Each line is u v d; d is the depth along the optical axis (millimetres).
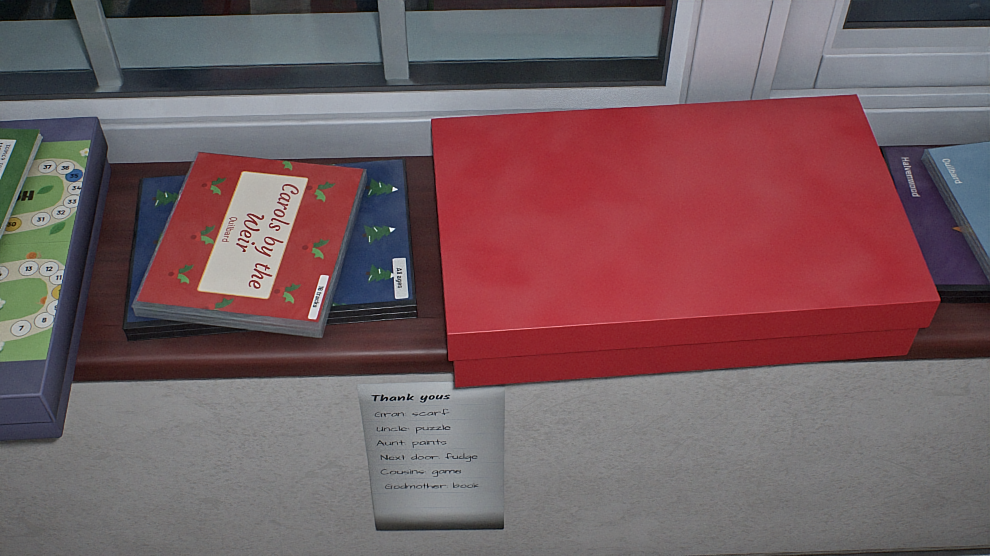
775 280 738
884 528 1056
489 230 764
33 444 904
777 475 977
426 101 865
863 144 813
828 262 747
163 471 940
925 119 880
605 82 867
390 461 928
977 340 789
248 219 820
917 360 856
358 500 986
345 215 822
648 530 1043
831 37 835
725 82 846
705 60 830
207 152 883
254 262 795
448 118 829
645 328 724
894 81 867
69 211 787
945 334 789
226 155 858
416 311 792
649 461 952
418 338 787
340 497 981
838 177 793
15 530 1008
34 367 708
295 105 863
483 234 761
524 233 762
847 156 806
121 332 789
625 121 827
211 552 1049
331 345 783
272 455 927
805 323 735
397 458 926
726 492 996
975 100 870
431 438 908
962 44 845
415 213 856
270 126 865
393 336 788
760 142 814
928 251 816
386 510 972
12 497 965
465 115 868
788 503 1014
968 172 849
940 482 996
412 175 880
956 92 866
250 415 882
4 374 705
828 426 921
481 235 761
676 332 730
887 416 913
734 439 931
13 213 786
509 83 866
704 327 729
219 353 779
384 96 864
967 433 936
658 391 875
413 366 789
